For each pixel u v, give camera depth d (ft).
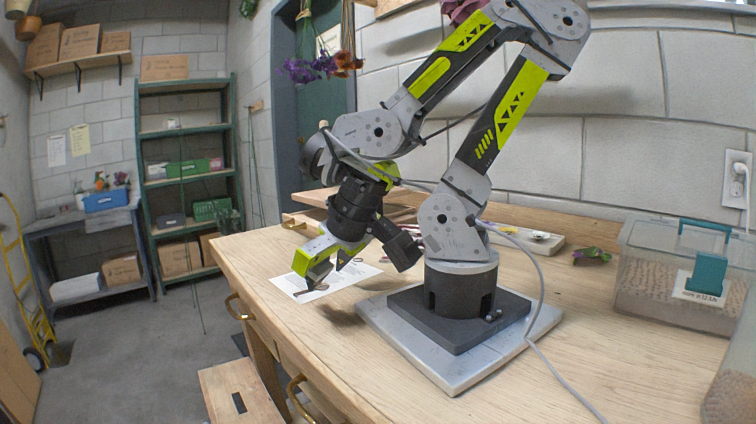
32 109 4.417
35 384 2.391
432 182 3.190
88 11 4.924
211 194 9.214
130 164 7.218
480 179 1.062
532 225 2.370
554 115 2.103
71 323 4.918
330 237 1.331
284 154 6.208
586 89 1.857
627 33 1.488
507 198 2.571
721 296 0.736
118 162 6.931
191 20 7.517
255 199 7.817
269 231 2.834
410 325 1.213
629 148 1.708
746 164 0.998
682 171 1.423
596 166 1.930
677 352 0.784
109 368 3.917
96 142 6.309
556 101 2.063
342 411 0.948
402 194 2.834
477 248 1.104
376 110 1.109
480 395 0.857
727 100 1.036
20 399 1.715
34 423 1.735
